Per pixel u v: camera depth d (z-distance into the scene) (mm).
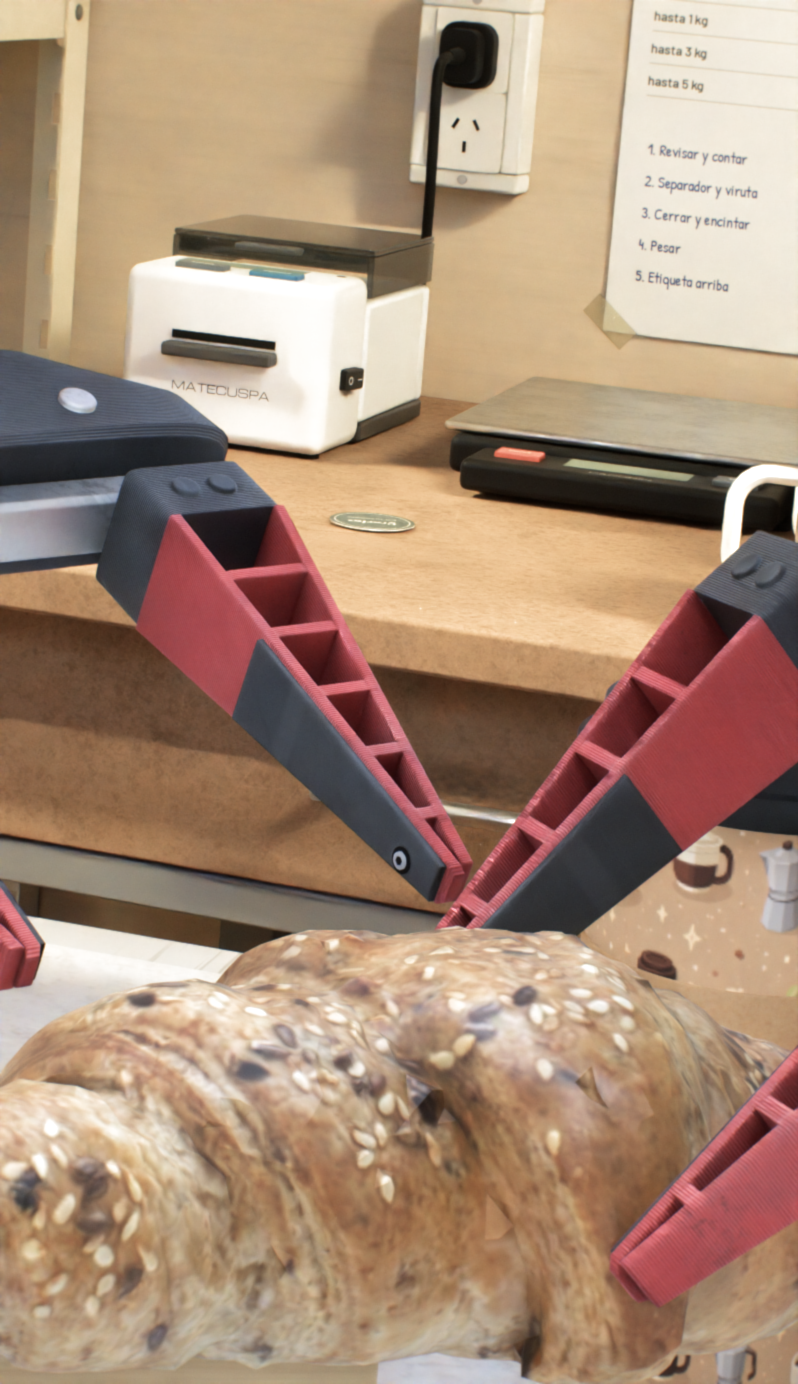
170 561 462
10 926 383
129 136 2199
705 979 680
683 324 2104
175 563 461
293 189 2171
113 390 482
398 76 2133
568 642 1489
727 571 425
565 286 2126
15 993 971
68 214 2184
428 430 2030
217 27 2165
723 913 675
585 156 2105
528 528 1746
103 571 475
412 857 425
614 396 2006
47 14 2112
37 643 1604
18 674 1611
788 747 415
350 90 2145
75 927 1044
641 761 408
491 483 1809
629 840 408
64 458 468
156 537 464
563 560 1671
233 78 2168
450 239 2144
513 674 1496
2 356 480
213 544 470
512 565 1648
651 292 2106
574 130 2104
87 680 1600
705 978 680
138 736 1597
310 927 1591
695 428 1911
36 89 2213
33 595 1564
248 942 2224
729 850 671
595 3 2083
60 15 2131
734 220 2080
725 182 2077
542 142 2112
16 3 2065
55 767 1614
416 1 2120
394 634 1511
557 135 2108
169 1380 649
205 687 459
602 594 1598
